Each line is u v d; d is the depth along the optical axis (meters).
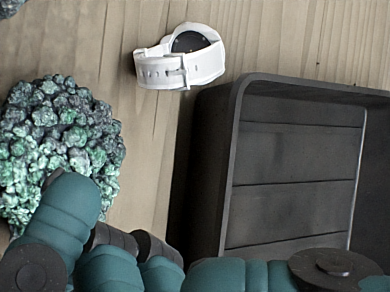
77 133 0.321
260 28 0.499
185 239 0.461
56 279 0.134
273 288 0.086
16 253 0.134
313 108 0.562
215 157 0.427
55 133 0.318
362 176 0.630
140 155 0.432
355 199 0.635
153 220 0.450
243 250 0.520
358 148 0.626
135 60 0.385
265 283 0.087
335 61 0.579
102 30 0.395
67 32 0.377
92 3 0.386
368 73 0.622
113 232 0.160
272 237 0.548
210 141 0.434
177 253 0.182
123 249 0.160
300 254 0.093
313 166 0.576
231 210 0.504
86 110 0.337
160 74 0.370
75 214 0.141
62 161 0.318
